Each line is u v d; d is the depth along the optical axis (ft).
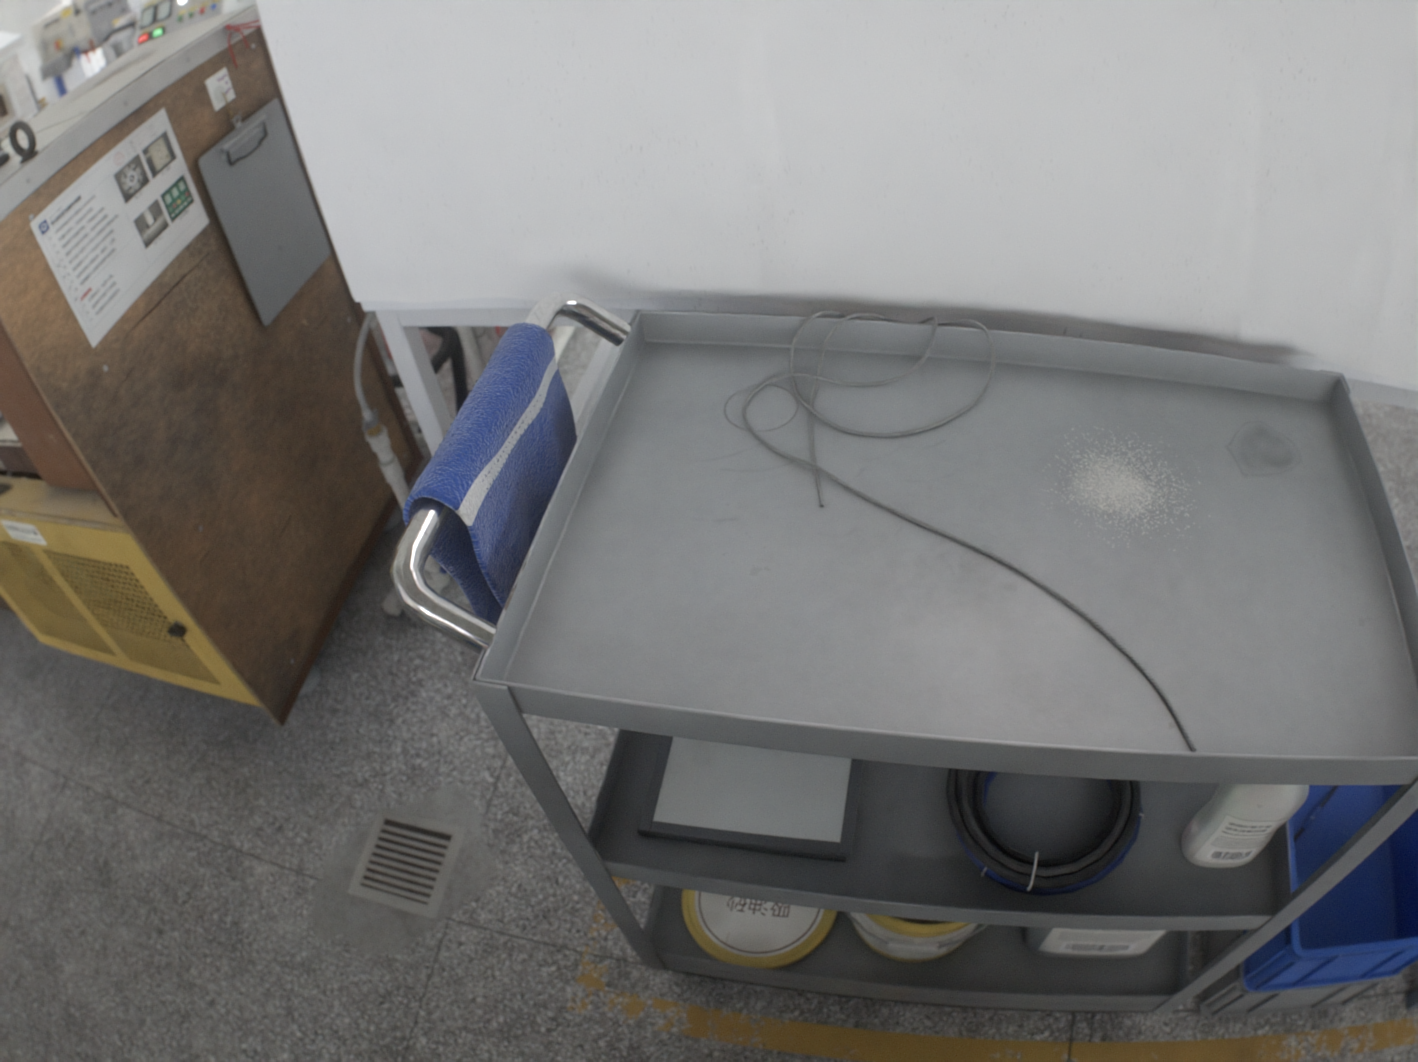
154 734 5.391
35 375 3.052
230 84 3.892
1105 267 2.817
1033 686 2.026
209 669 4.742
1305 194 2.373
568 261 3.296
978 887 2.730
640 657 2.205
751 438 2.675
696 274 3.264
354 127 2.984
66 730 5.453
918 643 2.146
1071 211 2.707
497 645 2.159
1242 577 2.145
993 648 2.110
